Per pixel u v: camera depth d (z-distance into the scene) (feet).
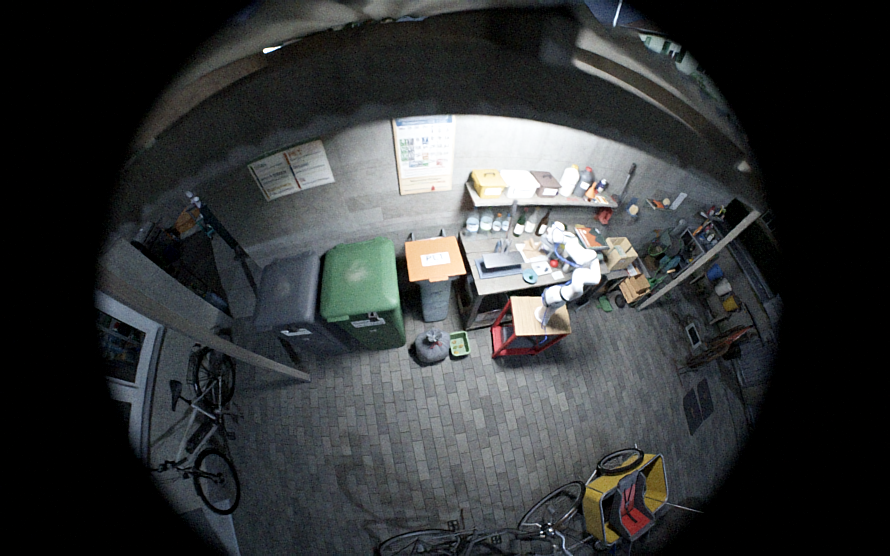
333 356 6.838
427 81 0.702
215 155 0.648
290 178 3.368
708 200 5.325
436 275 4.721
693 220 6.749
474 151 3.799
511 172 4.188
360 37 1.585
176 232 10.221
